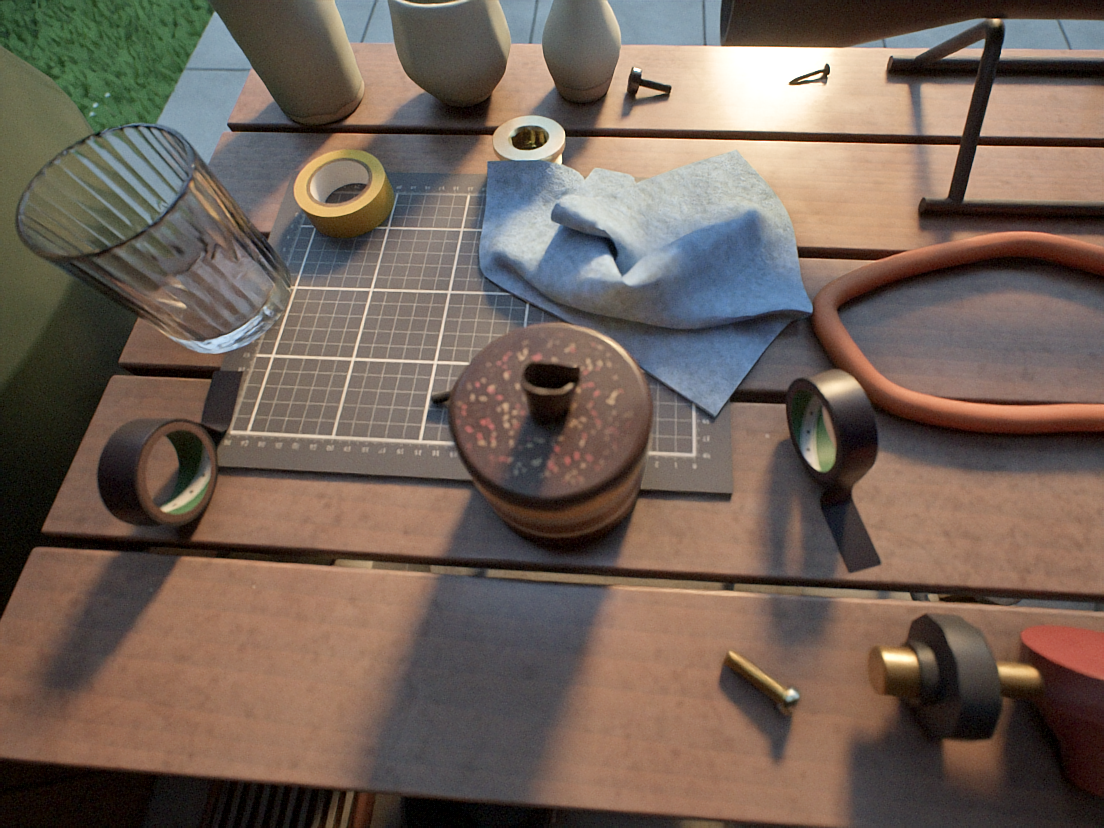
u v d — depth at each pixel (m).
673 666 0.260
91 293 0.366
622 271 0.314
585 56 0.373
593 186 0.360
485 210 0.365
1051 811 0.232
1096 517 0.280
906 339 0.325
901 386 0.313
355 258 0.359
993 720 0.208
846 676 0.256
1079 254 0.330
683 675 0.258
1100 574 0.269
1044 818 0.232
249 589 0.280
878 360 0.320
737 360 0.317
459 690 0.259
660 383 0.316
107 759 0.252
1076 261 0.332
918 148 0.385
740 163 0.381
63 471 0.373
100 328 0.375
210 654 0.268
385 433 0.309
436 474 0.299
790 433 0.301
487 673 0.261
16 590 0.284
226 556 0.538
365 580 0.280
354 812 0.999
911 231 0.356
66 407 0.362
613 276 0.293
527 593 0.275
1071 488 0.287
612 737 0.249
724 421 0.305
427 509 0.294
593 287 0.302
